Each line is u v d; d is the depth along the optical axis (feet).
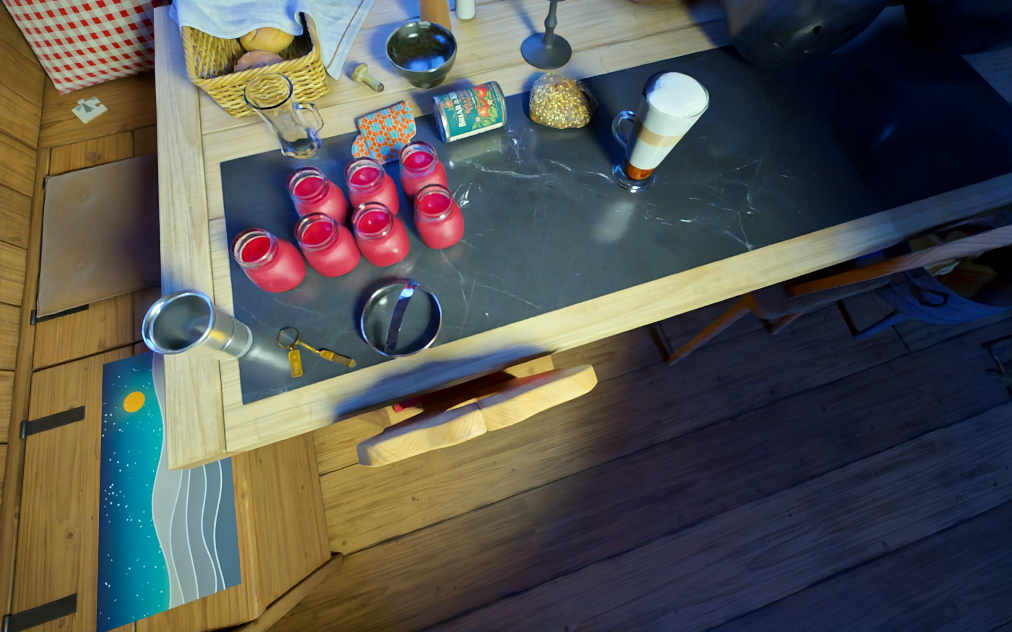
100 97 3.419
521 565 3.538
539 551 3.578
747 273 1.831
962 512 3.739
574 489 3.760
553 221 1.903
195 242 1.847
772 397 4.089
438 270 1.804
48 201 2.945
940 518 3.719
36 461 2.406
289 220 1.884
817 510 3.728
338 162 2.006
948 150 2.089
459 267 1.810
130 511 2.317
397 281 1.782
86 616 2.141
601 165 2.023
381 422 3.598
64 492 2.349
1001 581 3.547
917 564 3.584
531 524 3.652
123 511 2.317
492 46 2.325
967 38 2.085
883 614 3.448
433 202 1.690
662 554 3.584
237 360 1.656
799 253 1.871
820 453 3.904
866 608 3.462
